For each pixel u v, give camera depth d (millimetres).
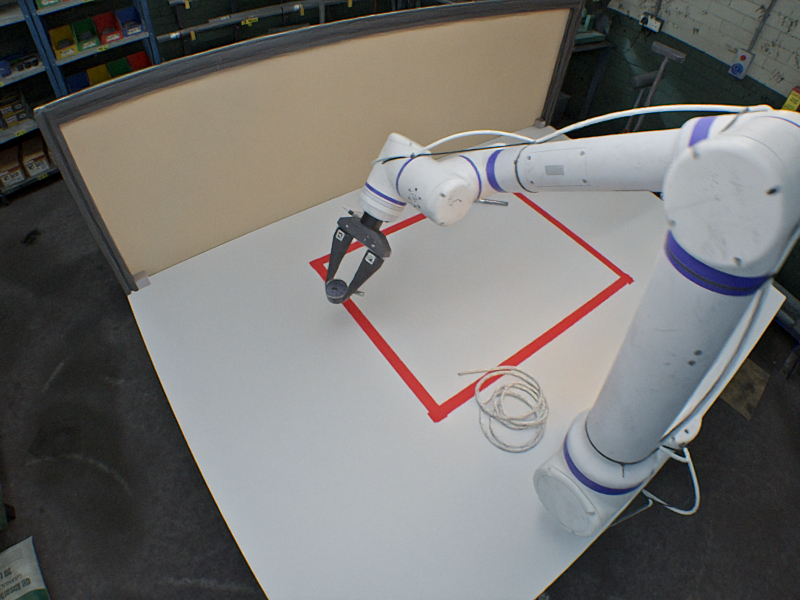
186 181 1179
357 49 1221
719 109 495
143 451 1767
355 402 1091
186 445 1805
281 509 917
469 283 1359
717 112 2436
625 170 596
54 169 2811
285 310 1255
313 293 1299
